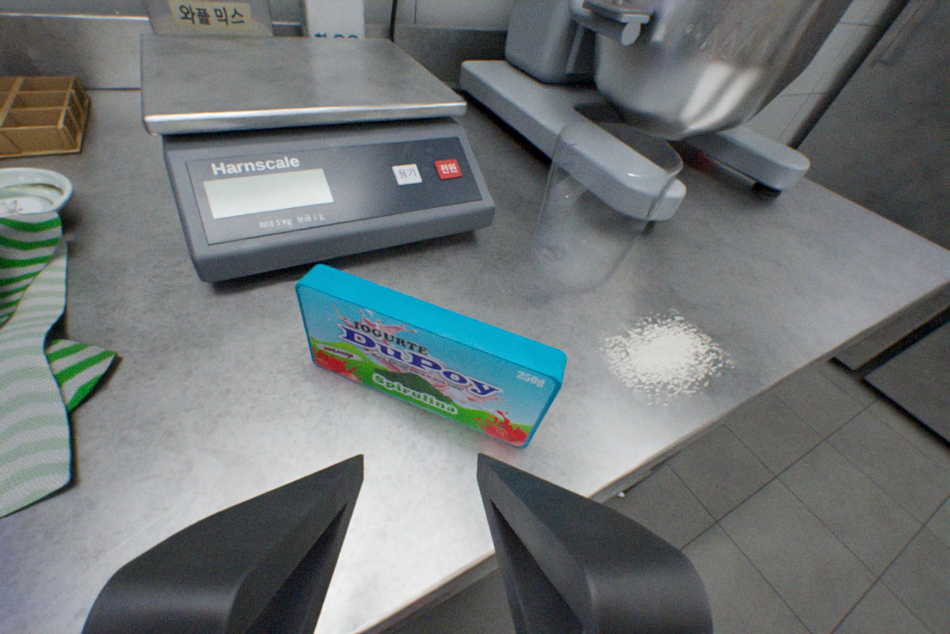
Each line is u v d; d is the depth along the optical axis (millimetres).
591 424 262
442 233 360
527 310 330
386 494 216
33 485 195
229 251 279
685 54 391
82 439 215
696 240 442
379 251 358
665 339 326
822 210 540
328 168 320
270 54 394
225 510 82
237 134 313
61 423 214
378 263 346
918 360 1371
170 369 251
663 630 61
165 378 246
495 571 958
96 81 503
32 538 183
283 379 256
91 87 504
